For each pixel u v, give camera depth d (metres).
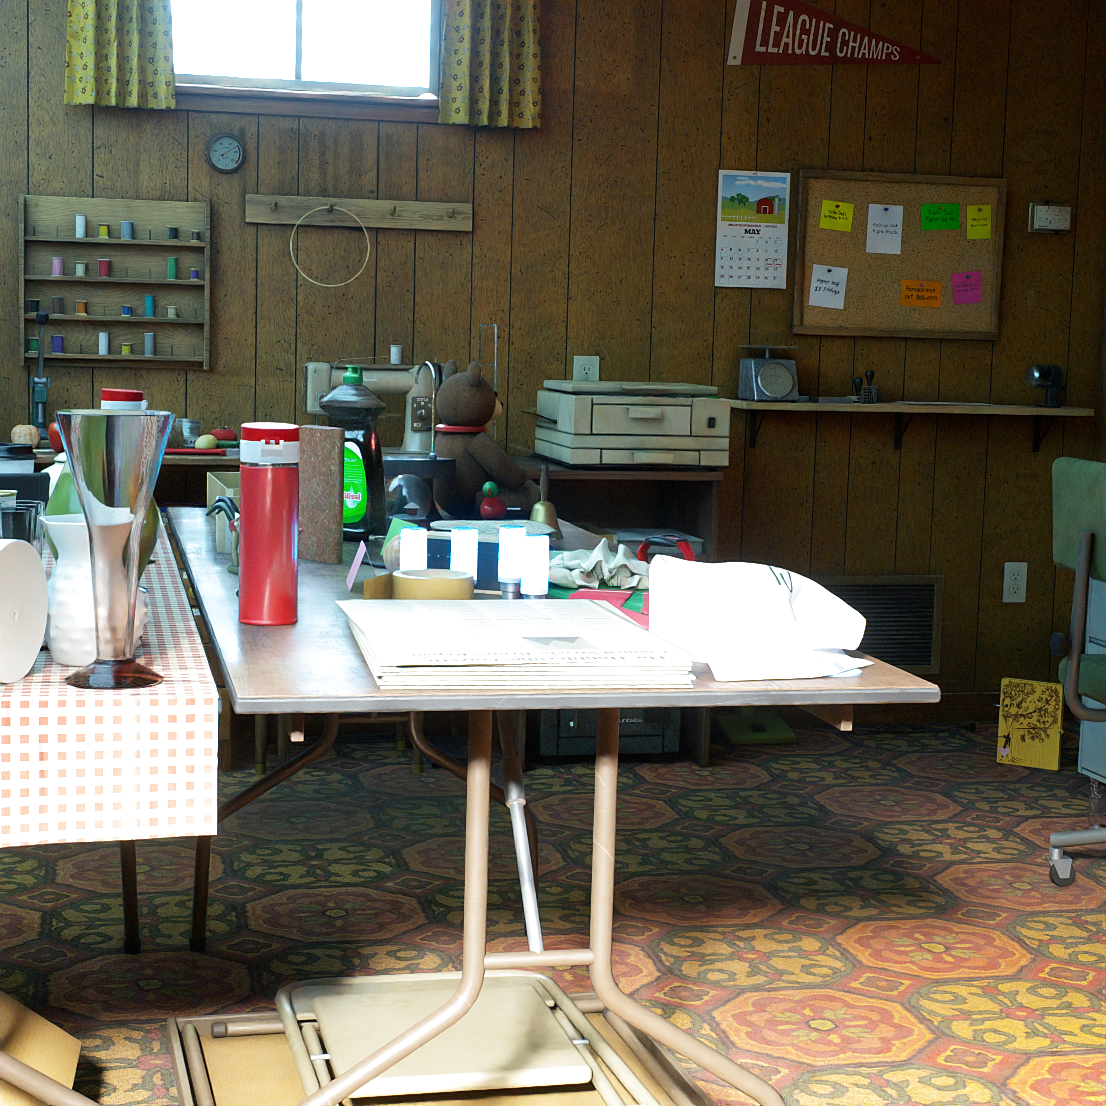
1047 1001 3.222
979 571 5.511
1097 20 5.391
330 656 1.993
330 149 4.967
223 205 4.925
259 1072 2.787
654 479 4.744
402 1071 2.619
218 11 5.449
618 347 5.198
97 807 1.743
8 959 3.282
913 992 3.247
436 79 5.204
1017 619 5.556
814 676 1.943
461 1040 2.743
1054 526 3.794
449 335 5.093
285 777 3.353
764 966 3.358
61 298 4.820
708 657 1.940
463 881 3.819
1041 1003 3.211
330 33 5.143
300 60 5.123
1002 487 5.496
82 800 1.740
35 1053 2.453
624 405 4.714
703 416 4.761
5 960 3.276
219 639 2.079
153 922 3.505
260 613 2.178
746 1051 2.959
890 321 5.347
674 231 5.195
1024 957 3.448
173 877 3.789
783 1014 3.124
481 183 5.064
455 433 3.411
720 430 4.775
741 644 1.938
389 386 4.852
